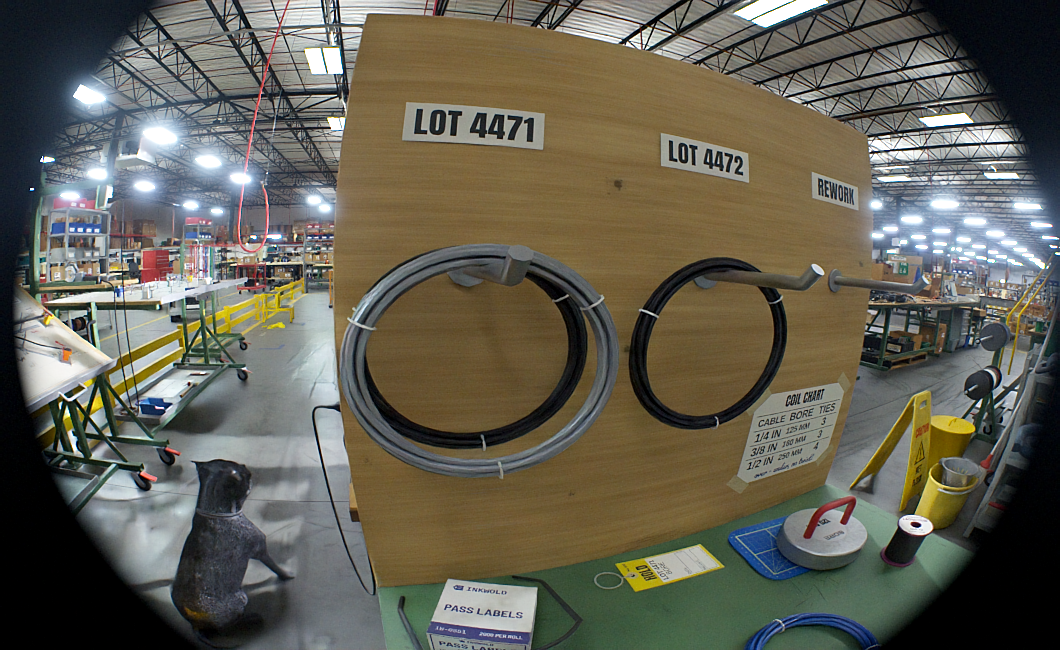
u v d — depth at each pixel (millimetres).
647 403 412
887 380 3663
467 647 292
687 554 471
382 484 382
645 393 410
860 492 1680
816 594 345
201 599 716
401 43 324
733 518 549
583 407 342
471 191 369
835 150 508
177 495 1413
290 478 1820
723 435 505
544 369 415
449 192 363
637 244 425
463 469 308
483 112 359
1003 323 1848
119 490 1272
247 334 5115
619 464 461
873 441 2269
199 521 873
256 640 753
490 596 357
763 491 559
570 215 400
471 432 402
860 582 343
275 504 1564
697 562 451
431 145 351
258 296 6277
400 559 399
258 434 2258
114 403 2034
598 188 404
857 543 386
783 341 461
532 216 389
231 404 2664
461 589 364
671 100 415
